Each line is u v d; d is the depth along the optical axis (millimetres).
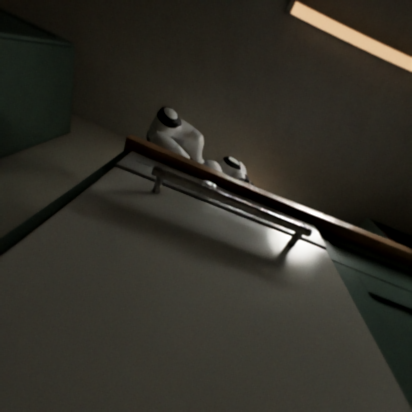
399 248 785
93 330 282
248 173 2317
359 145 2109
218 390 282
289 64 1861
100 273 340
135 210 478
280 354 349
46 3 1828
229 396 282
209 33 1811
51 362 248
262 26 1767
